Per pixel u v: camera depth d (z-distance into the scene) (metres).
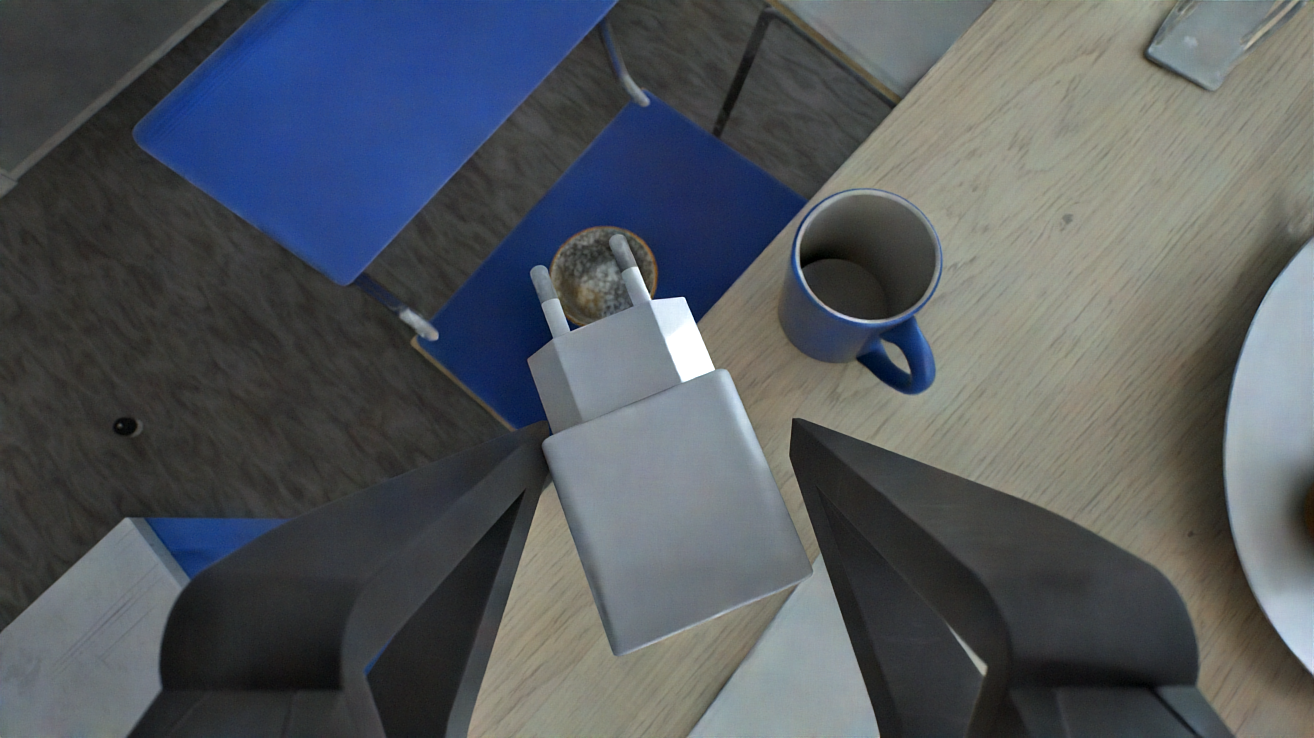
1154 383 0.422
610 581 0.122
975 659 0.385
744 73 1.029
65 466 1.225
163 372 1.260
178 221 1.341
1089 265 0.444
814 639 0.393
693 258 0.762
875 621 0.107
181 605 0.070
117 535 0.457
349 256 0.599
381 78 0.524
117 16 1.324
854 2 0.837
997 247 0.451
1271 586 0.369
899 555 0.092
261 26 0.440
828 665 0.389
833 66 1.341
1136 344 0.429
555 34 0.639
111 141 1.400
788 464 0.423
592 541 0.124
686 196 0.782
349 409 1.220
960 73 0.487
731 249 0.762
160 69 1.439
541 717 0.394
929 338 0.438
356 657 0.071
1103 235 0.449
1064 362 0.429
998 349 0.434
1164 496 0.405
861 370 0.435
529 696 0.398
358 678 0.071
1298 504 0.391
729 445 0.126
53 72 1.304
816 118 1.314
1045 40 0.489
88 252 1.336
